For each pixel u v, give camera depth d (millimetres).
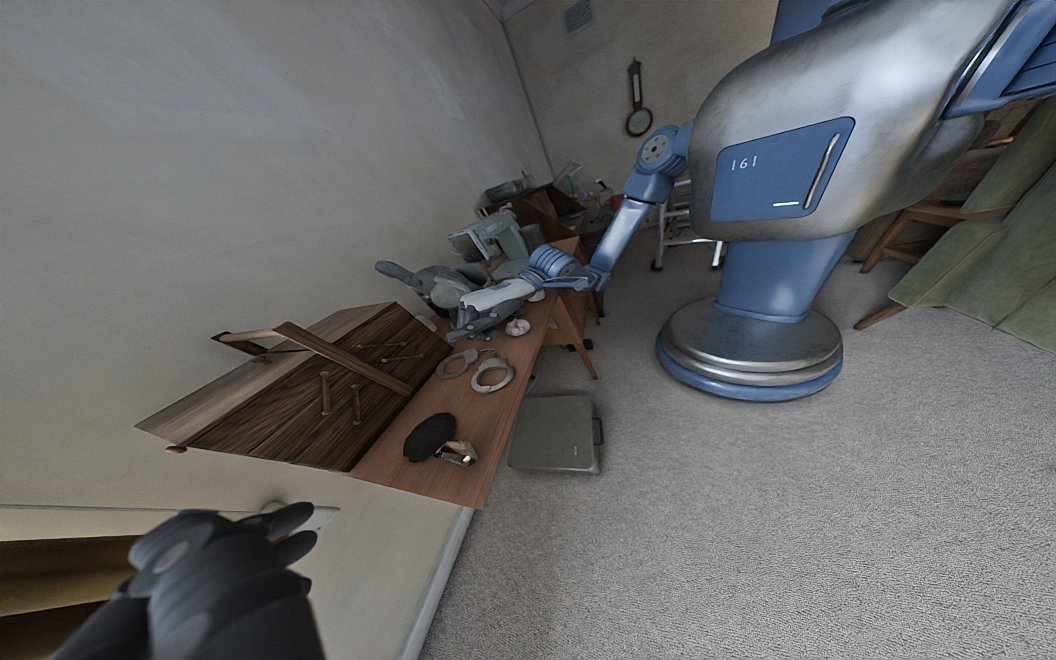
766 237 529
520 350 476
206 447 237
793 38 347
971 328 876
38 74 297
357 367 359
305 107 559
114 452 305
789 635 481
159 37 384
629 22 1804
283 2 549
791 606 507
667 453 820
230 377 343
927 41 272
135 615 85
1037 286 582
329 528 486
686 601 551
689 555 609
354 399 356
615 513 724
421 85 936
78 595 198
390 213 724
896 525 556
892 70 294
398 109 813
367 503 555
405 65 873
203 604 75
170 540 98
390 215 723
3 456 253
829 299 1187
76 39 322
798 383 780
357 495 539
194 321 375
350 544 514
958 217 858
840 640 461
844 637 463
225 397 285
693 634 513
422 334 484
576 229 1272
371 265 647
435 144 960
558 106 2255
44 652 186
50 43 306
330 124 604
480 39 1499
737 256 790
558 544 701
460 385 438
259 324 439
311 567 454
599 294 1571
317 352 318
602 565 639
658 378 1087
